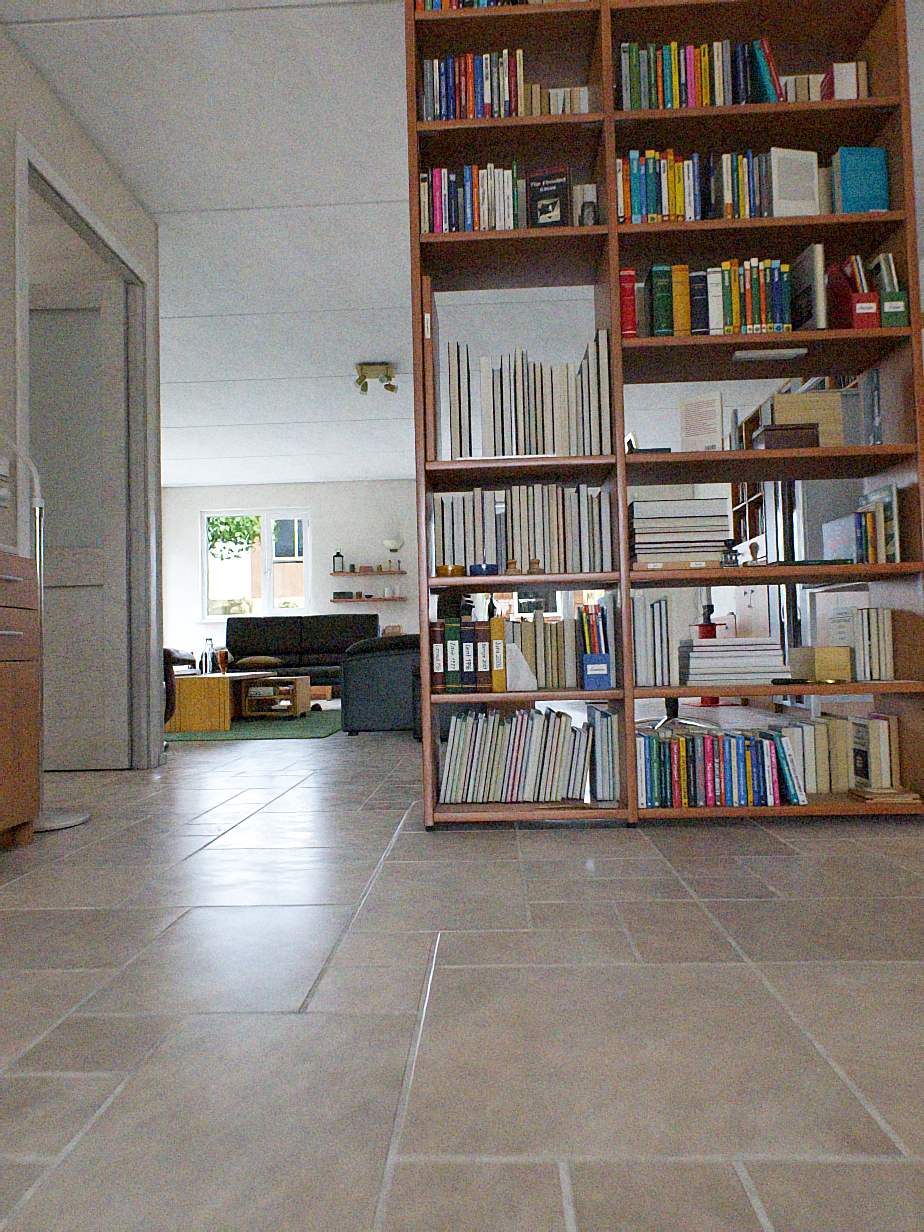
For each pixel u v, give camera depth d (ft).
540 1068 3.196
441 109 7.776
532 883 5.756
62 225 13.182
